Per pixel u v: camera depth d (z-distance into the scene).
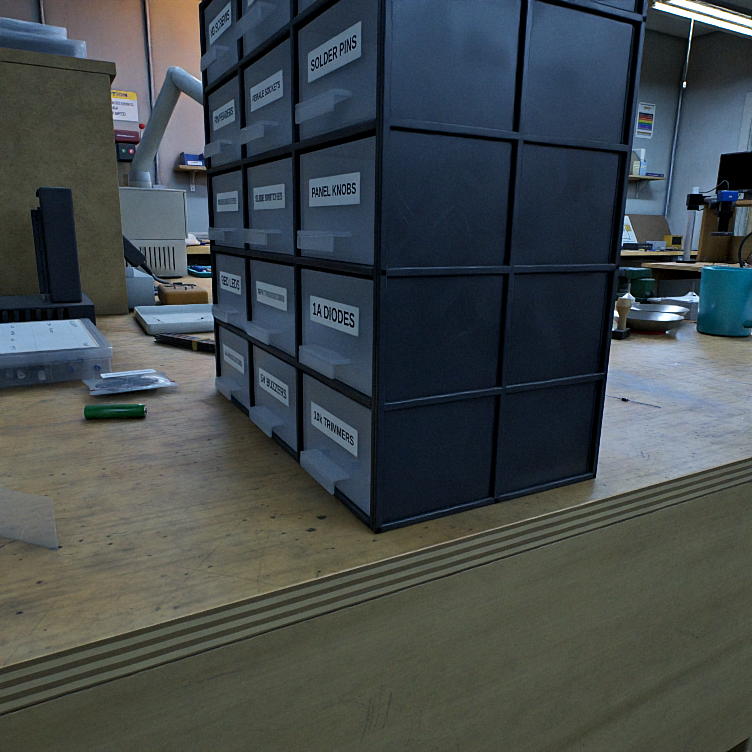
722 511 0.404
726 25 3.709
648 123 5.172
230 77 0.433
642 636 0.389
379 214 0.259
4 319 0.744
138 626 0.224
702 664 0.435
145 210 1.585
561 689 0.359
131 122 3.295
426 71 0.257
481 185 0.283
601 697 0.382
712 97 5.049
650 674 0.404
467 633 0.310
